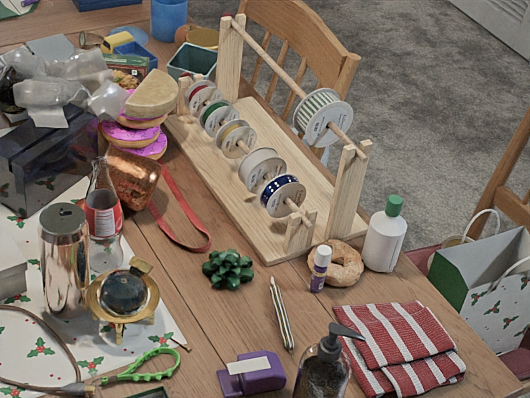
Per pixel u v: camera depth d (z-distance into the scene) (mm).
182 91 1612
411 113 3099
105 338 1244
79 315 1254
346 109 1361
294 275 1378
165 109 1469
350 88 3184
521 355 1662
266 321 1299
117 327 1210
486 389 1244
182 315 1292
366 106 3105
